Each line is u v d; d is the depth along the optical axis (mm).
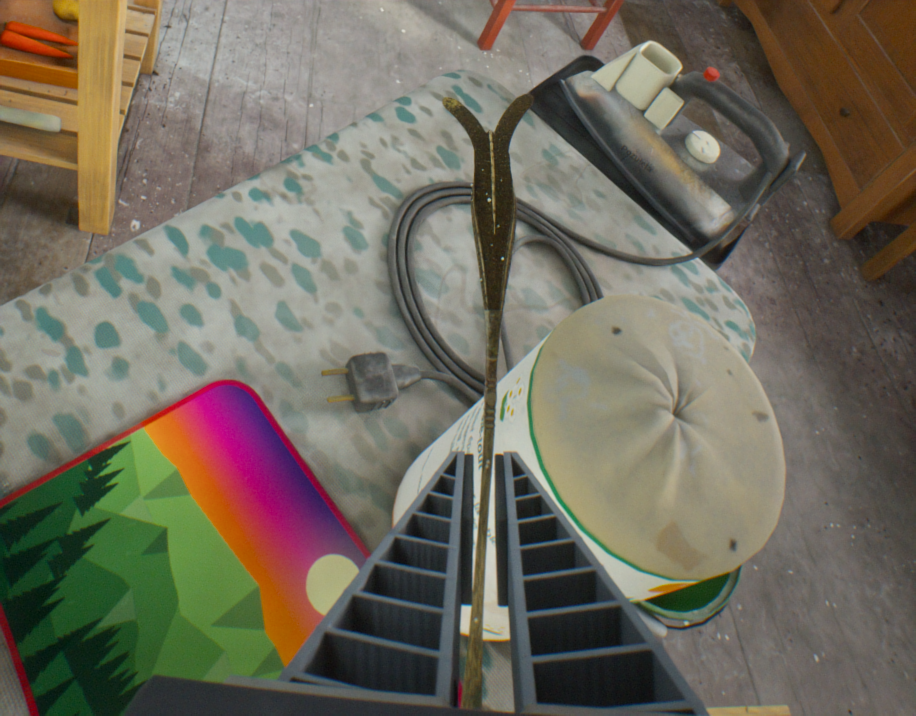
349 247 569
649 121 743
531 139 717
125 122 1630
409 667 81
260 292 518
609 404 282
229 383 457
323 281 540
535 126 733
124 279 494
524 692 74
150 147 1597
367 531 411
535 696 73
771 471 283
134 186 1511
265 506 404
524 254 609
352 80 1938
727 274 1772
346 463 440
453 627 87
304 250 556
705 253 700
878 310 1805
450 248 594
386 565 103
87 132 1198
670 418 277
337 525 406
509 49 2221
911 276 1940
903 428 1534
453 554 106
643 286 615
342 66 1967
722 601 932
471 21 2273
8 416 401
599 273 614
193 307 494
